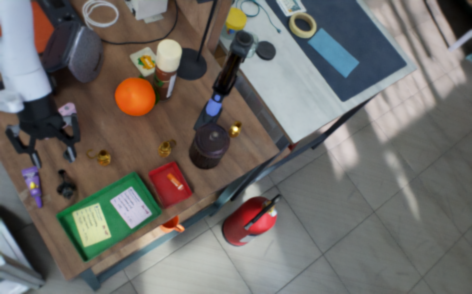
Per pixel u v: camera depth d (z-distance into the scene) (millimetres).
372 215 1998
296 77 1222
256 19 1269
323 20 1358
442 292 1941
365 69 1325
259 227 1419
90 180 908
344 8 1417
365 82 1300
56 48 925
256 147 1078
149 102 944
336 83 1259
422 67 2573
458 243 2091
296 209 1880
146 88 937
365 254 1897
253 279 1684
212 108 979
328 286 1774
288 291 1709
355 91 1270
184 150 1009
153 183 922
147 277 1559
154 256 1599
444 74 2615
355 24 1400
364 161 2120
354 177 2058
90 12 1081
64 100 965
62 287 1457
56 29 967
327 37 1328
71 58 894
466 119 2501
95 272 1357
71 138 814
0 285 1276
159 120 1022
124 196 915
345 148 2116
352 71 1302
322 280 1777
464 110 2530
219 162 1026
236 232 1554
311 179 1973
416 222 2063
